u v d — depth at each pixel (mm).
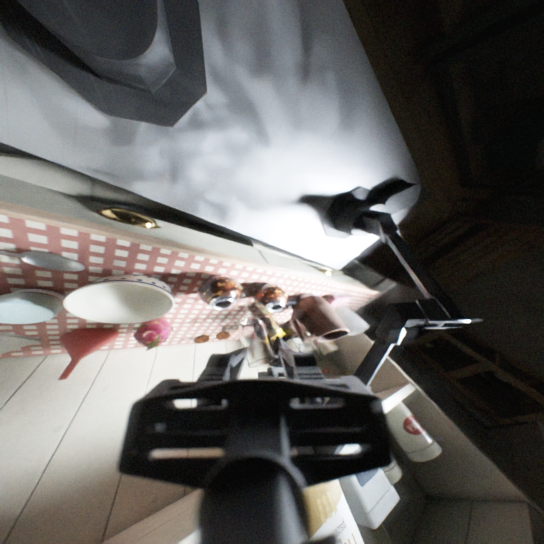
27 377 344
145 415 88
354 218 423
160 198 321
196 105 246
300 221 463
